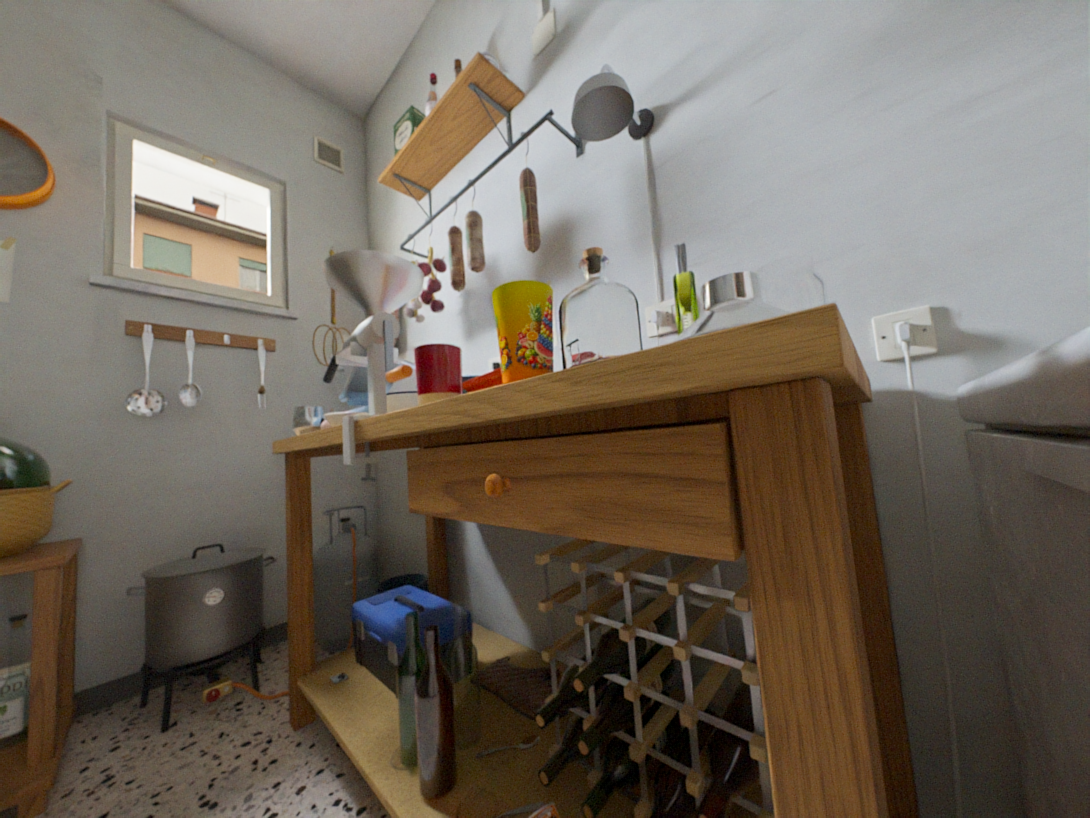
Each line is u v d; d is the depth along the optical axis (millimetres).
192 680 1420
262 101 1852
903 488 628
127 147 1494
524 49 1275
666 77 923
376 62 1920
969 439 483
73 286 1348
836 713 242
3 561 983
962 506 583
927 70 613
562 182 1153
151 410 1458
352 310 2064
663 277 924
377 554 1711
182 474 1502
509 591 1304
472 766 769
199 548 1338
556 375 370
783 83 752
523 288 444
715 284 330
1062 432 281
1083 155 510
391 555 1929
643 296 961
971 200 579
